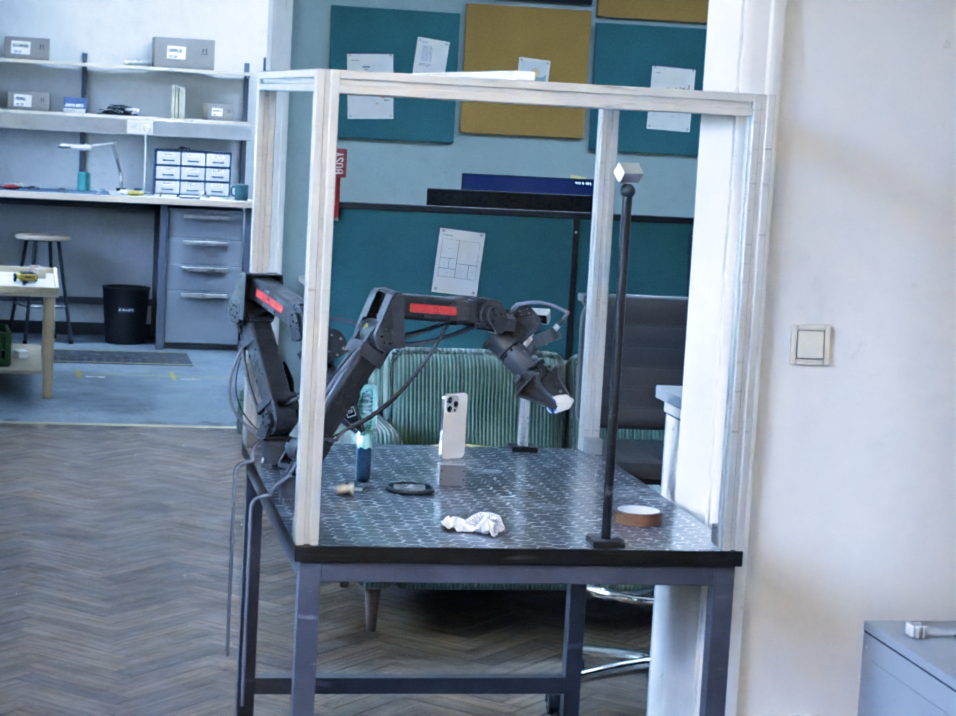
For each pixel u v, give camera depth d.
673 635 4.391
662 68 9.819
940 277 4.248
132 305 12.605
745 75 4.095
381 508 4.064
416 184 9.680
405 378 6.450
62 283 12.497
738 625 4.229
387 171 9.645
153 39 12.746
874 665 4.067
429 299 4.157
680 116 9.866
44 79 12.782
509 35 9.654
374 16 9.517
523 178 9.456
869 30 4.152
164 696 5.376
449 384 6.470
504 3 9.658
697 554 3.835
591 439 4.837
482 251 6.728
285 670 5.679
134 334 12.650
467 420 6.474
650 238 6.838
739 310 3.792
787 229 4.170
